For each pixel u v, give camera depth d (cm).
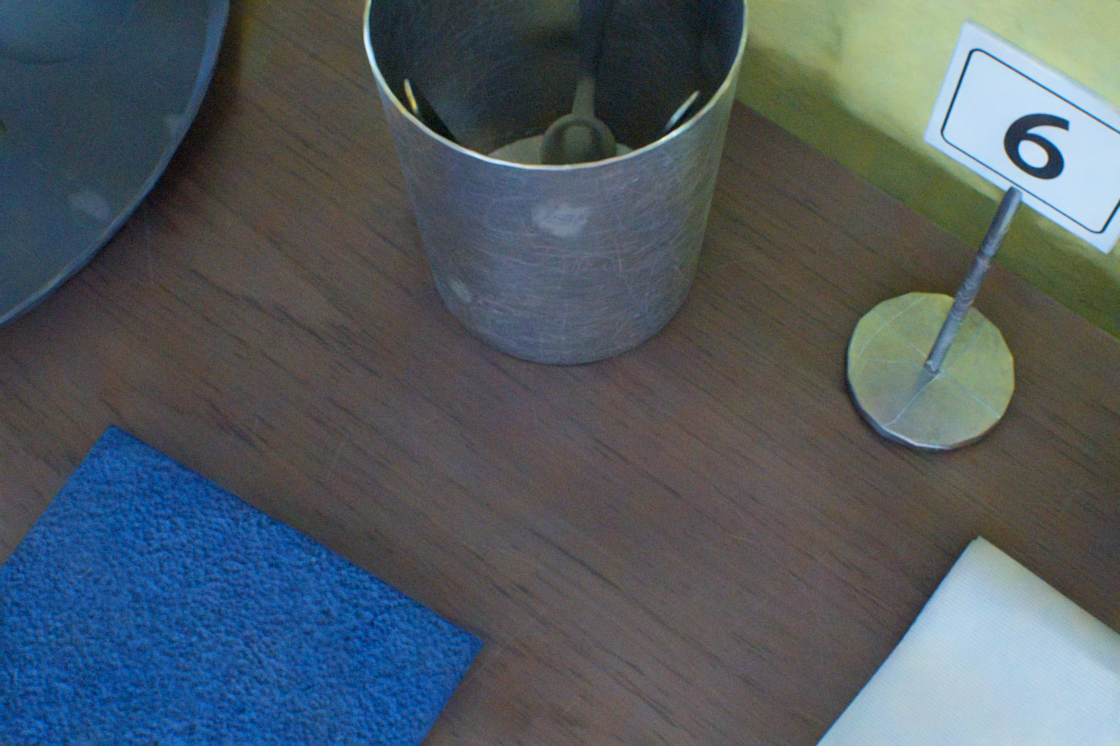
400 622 46.8
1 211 54.8
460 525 49.5
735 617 48.0
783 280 53.7
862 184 55.6
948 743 45.6
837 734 45.9
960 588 47.0
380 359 52.4
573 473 50.4
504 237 43.5
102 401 51.7
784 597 48.3
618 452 50.7
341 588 47.4
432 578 48.7
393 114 41.3
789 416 51.3
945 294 53.4
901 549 49.0
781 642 47.6
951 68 38.2
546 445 50.8
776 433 51.0
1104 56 47.9
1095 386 51.7
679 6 47.1
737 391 51.7
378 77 40.7
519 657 47.5
